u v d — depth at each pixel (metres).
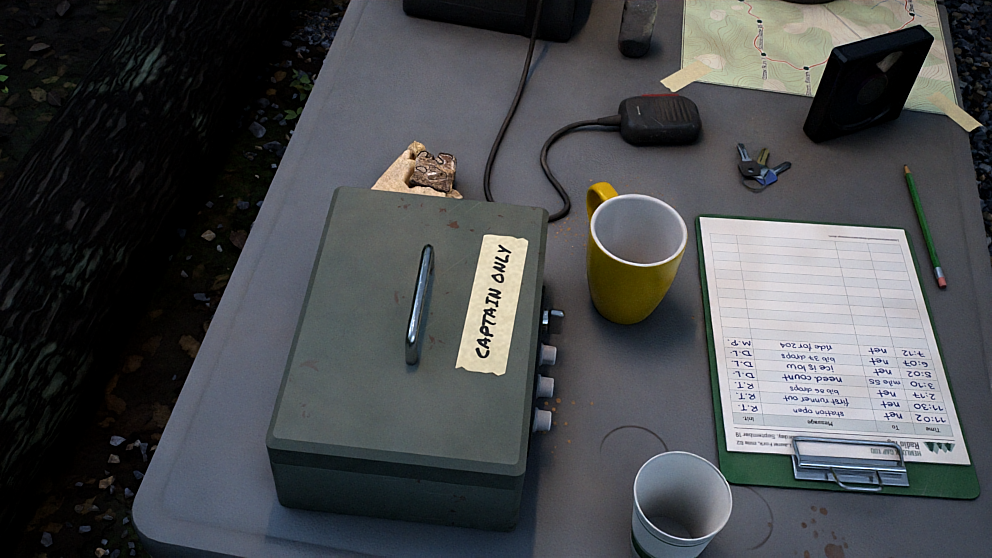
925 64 1.302
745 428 0.945
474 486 0.818
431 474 0.809
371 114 1.192
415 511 0.859
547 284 1.047
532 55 1.275
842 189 1.155
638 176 1.152
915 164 1.187
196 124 1.922
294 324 1.000
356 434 0.807
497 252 0.932
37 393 1.546
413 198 0.969
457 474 0.805
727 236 1.094
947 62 1.307
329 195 1.109
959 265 1.093
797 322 1.026
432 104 1.209
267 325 0.997
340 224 0.944
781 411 0.959
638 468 0.920
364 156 1.149
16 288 1.585
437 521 0.869
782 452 0.931
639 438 0.940
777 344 1.007
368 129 1.176
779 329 1.019
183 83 1.926
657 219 0.993
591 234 0.951
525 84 1.240
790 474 0.921
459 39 1.287
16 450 1.507
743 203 1.134
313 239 1.069
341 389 0.832
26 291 1.589
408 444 0.804
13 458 1.502
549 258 1.069
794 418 0.955
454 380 0.844
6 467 1.490
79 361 1.617
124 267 1.731
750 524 0.892
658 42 1.304
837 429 0.950
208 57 1.992
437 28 1.298
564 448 0.929
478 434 0.813
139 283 1.785
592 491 0.904
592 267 0.969
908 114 1.242
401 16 1.310
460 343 0.867
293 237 1.069
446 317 0.883
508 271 0.918
